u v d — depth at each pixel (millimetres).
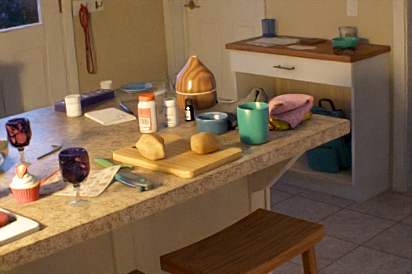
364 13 3920
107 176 1762
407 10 3731
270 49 3964
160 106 2415
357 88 3705
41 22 4421
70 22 4538
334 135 2079
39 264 1824
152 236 2079
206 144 1812
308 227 2121
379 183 4001
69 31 4544
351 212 3795
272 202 4009
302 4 4209
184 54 5158
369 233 3529
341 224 3659
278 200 4030
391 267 3170
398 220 3647
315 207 3897
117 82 4891
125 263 2013
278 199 4044
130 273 1914
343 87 3729
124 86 2675
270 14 4400
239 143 1970
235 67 4215
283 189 4185
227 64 4936
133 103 2479
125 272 2018
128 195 1651
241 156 1857
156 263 2106
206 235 2233
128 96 2584
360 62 3689
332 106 3938
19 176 1635
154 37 5050
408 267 3154
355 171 3811
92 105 2493
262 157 1874
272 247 2031
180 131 2118
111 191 1683
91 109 2440
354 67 3658
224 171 1783
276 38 4224
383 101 3898
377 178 3978
